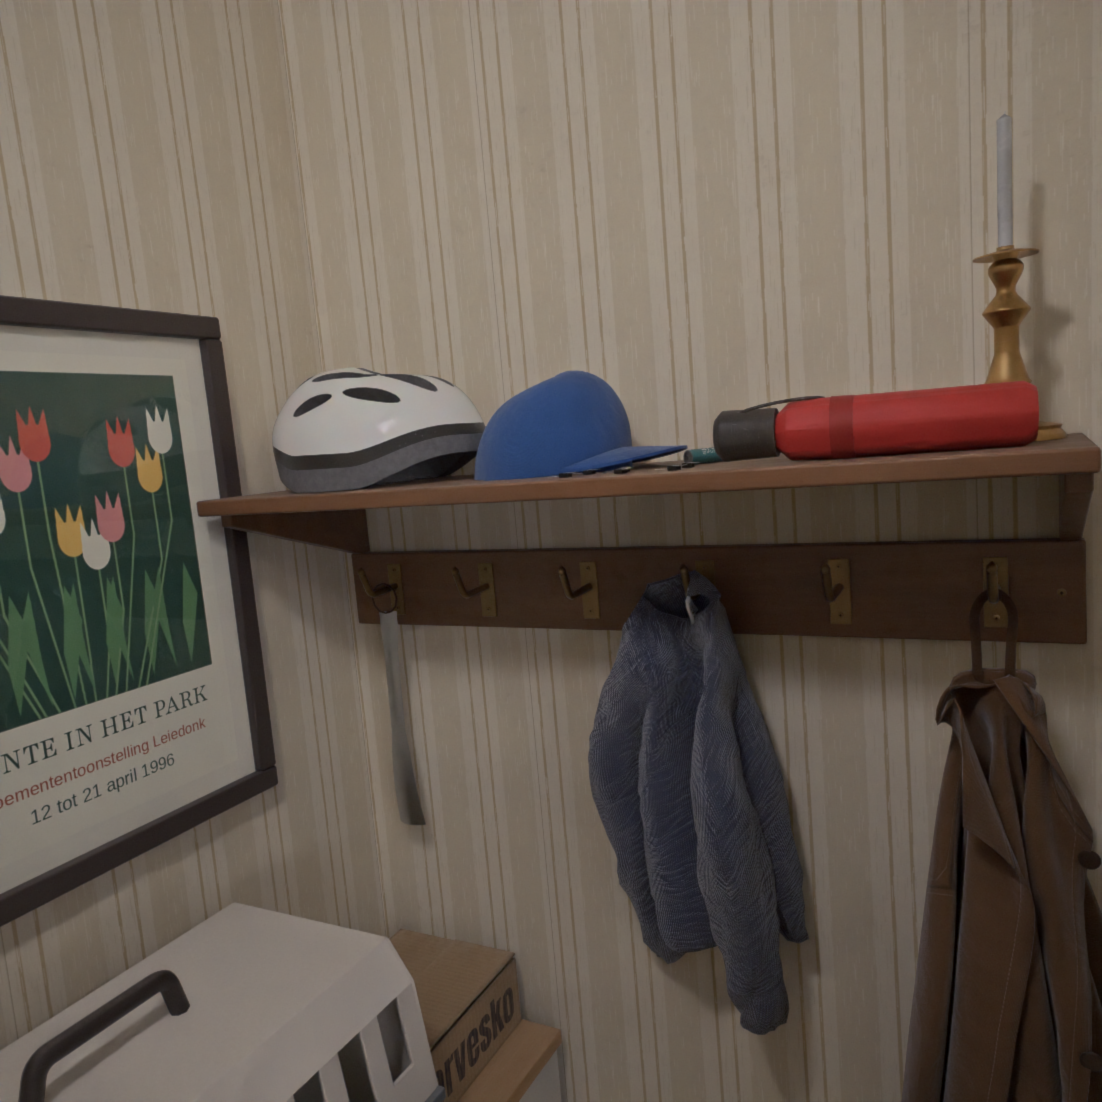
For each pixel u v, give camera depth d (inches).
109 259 38.48
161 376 40.15
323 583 49.53
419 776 50.83
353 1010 33.69
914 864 38.74
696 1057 45.19
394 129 45.23
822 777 40.03
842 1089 41.84
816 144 36.25
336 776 50.25
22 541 34.62
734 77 37.32
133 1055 30.67
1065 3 31.88
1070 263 32.91
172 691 40.41
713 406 39.78
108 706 37.66
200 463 41.94
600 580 42.80
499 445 35.95
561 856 47.16
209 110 43.27
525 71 41.53
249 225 45.31
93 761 37.05
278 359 46.86
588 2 39.69
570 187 41.35
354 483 37.94
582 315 42.02
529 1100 45.06
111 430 37.96
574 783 46.11
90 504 37.08
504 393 44.58
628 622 39.00
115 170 38.82
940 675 37.08
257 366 45.60
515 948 49.48
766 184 37.35
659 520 41.77
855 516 37.68
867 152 35.44
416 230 45.52
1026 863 32.31
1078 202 32.53
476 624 46.51
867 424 28.35
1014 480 34.77
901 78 34.53
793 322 37.67
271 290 46.52
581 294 41.89
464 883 50.47
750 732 37.92
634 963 46.05
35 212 35.72
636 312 40.78
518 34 41.42
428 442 38.10
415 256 45.78
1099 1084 32.98
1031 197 33.16
